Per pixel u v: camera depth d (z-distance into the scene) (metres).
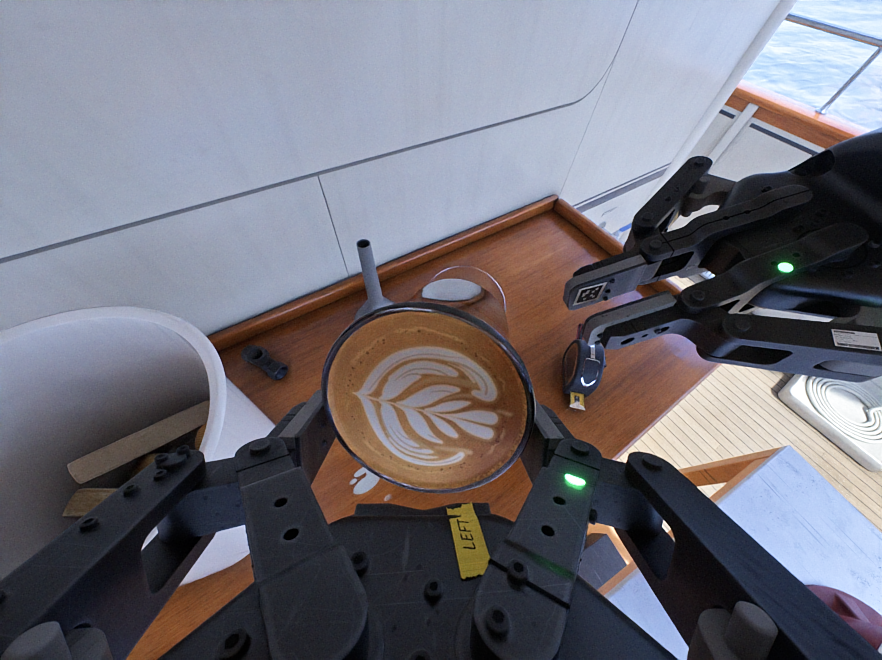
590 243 0.795
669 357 0.623
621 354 0.620
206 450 0.238
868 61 1.255
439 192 0.614
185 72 0.306
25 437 0.321
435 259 0.731
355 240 0.584
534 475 0.107
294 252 0.529
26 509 0.320
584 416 0.546
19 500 0.317
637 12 0.566
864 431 1.473
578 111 0.668
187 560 0.075
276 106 0.366
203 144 0.354
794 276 0.128
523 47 0.485
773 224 0.140
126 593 0.059
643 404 0.565
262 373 0.552
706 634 0.053
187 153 0.352
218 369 0.275
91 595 0.053
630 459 0.088
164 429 0.395
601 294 0.161
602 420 0.544
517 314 0.658
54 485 0.347
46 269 0.361
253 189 0.420
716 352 0.135
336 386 0.111
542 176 0.764
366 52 0.377
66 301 0.395
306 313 0.623
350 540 0.061
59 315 0.294
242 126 0.362
